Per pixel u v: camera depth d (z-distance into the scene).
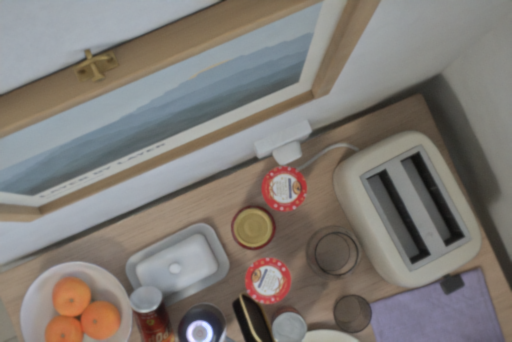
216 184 1.479
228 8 0.450
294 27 0.555
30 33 0.376
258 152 1.255
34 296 1.430
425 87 1.575
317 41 0.639
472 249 1.291
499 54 1.142
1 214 0.749
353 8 0.535
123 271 1.471
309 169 1.480
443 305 1.461
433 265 1.290
